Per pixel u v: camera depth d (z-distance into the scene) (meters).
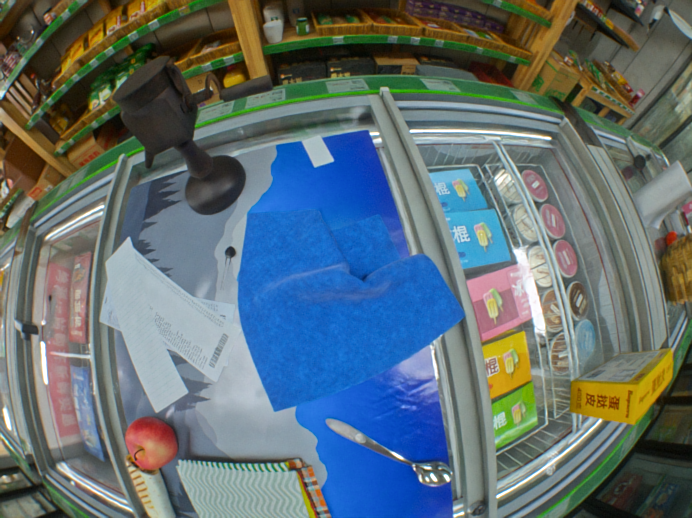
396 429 0.229
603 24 0.532
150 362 0.240
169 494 0.173
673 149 0.900
